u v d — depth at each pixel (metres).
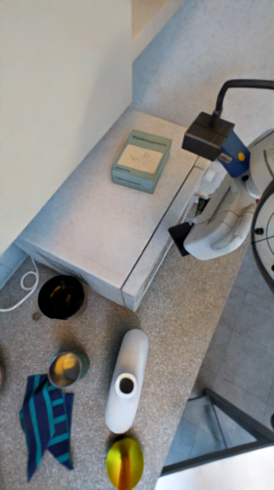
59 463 0.534
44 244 0.456
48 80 0.125
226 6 0.402
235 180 0.272
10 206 0.141
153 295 0.685
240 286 1.613
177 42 0.472
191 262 0.726
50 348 0.628
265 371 1.404
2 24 0.096
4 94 0.107
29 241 0.460
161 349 0.626
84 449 0.543
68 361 0.611
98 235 0.464
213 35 0.438
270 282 0.129
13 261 0.692
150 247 0.455
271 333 1.489
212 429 1.292
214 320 0.656
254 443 0.709
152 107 0.617
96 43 0.144
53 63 0.123
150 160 0.484
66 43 0.125
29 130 0.128
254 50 0.428
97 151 0.554
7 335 0.641
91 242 0.457
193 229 0.307
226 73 0.475
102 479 0.524
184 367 0.608
